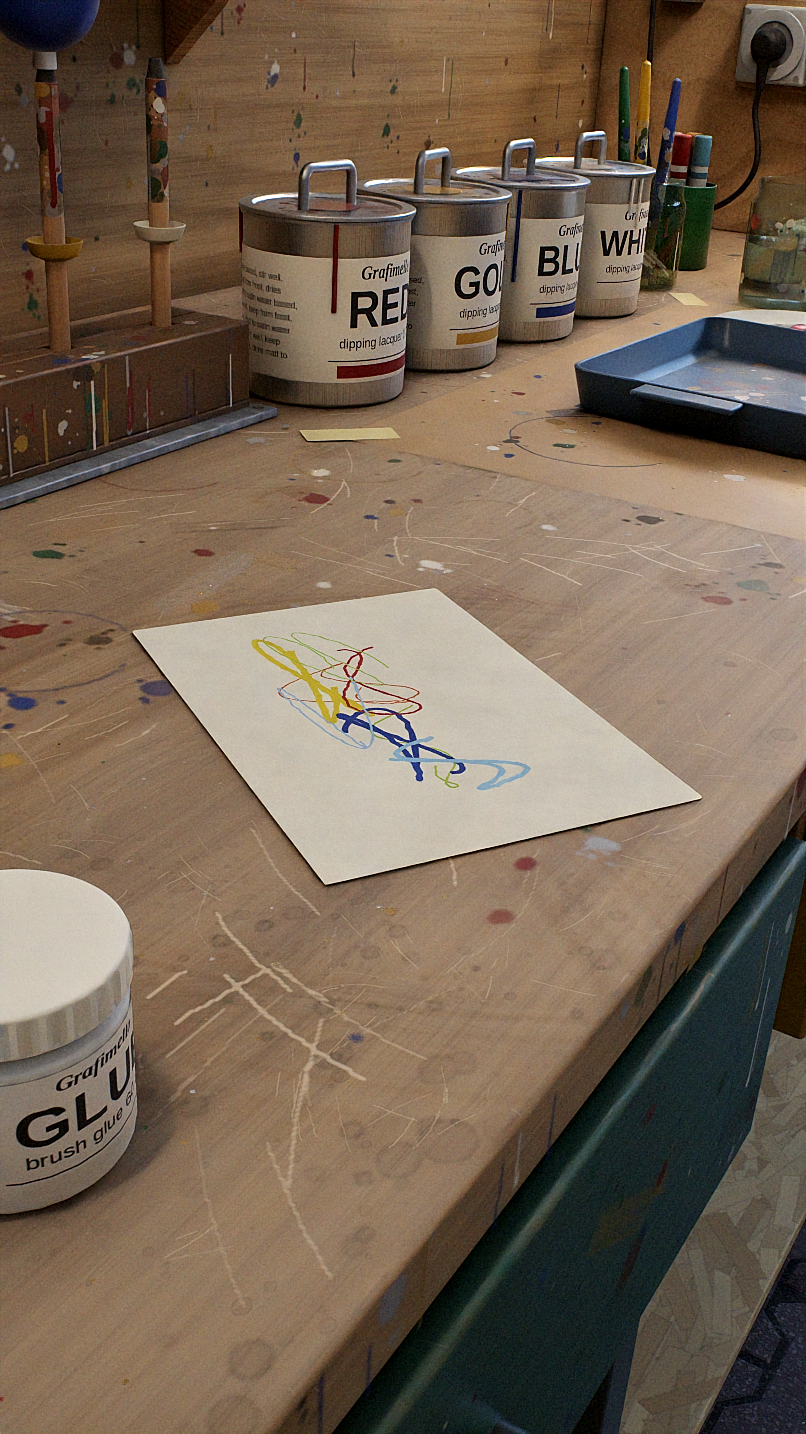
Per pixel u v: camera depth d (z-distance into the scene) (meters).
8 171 1.056
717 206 1.720
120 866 0.455
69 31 0.726
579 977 0.416
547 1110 0.380
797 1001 0.672
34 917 0.331
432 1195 0.338
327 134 1.373
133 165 1.164
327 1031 0.389
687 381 1.057
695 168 1.491
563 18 1.701
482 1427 0.385
